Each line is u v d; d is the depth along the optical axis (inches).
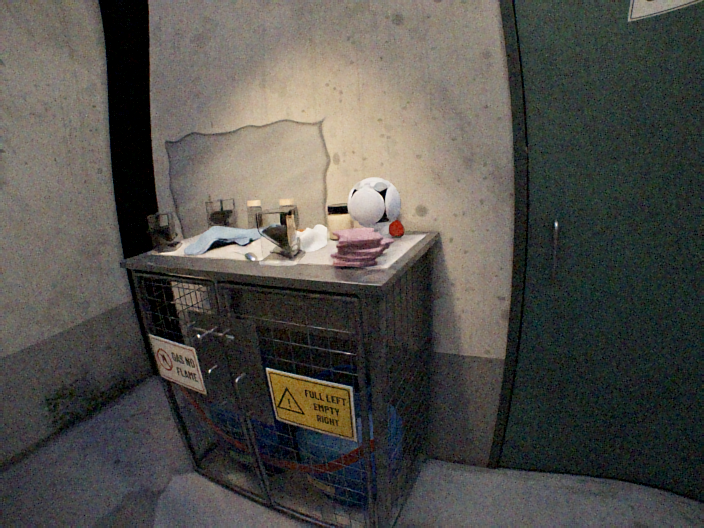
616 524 36.36
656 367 36.37
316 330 55.72
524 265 40.66
